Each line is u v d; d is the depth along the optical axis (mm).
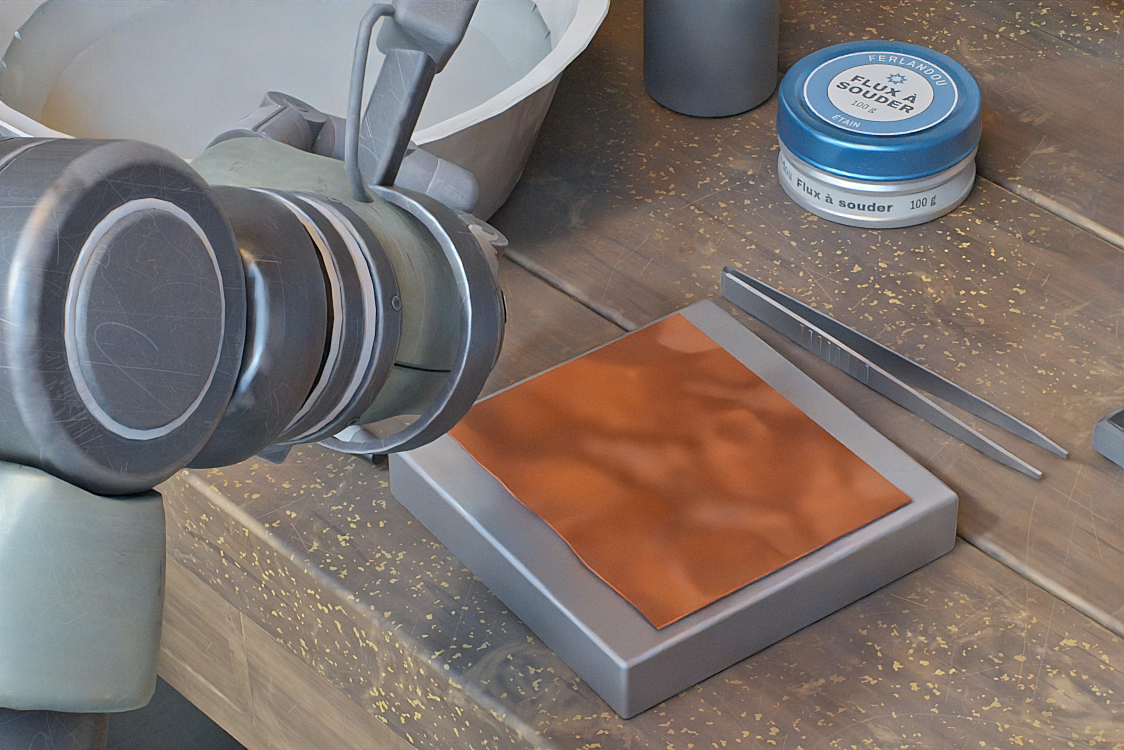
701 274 956
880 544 821
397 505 868
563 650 809
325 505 869
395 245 684
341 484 876
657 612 793
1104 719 791
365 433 874
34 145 582
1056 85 1040
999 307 938
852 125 964
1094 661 808
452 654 817
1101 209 979
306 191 678
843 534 817
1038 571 839
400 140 701
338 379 653
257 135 733
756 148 1014
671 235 974
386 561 848
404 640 823
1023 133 1016
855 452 848
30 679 563
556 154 1014
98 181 566
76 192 561
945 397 900
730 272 941
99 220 566
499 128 925
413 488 854
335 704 982
